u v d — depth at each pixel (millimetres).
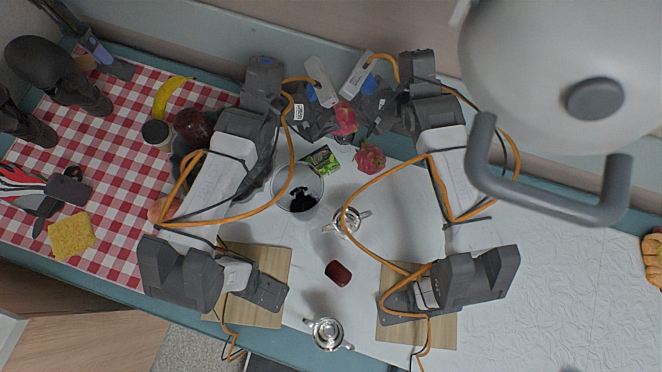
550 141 192
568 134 183
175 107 1052
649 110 170
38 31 1101
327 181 995
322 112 672
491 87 192
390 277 913
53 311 846
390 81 866
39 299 898
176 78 1044
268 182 993
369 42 782
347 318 897
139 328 1218
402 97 638
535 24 165
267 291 890
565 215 179
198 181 526
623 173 183
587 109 165
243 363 1503
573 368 871
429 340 791
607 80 156
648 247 925
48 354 844
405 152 1022
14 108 949
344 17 738
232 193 561
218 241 783
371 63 647
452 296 502
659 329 898
